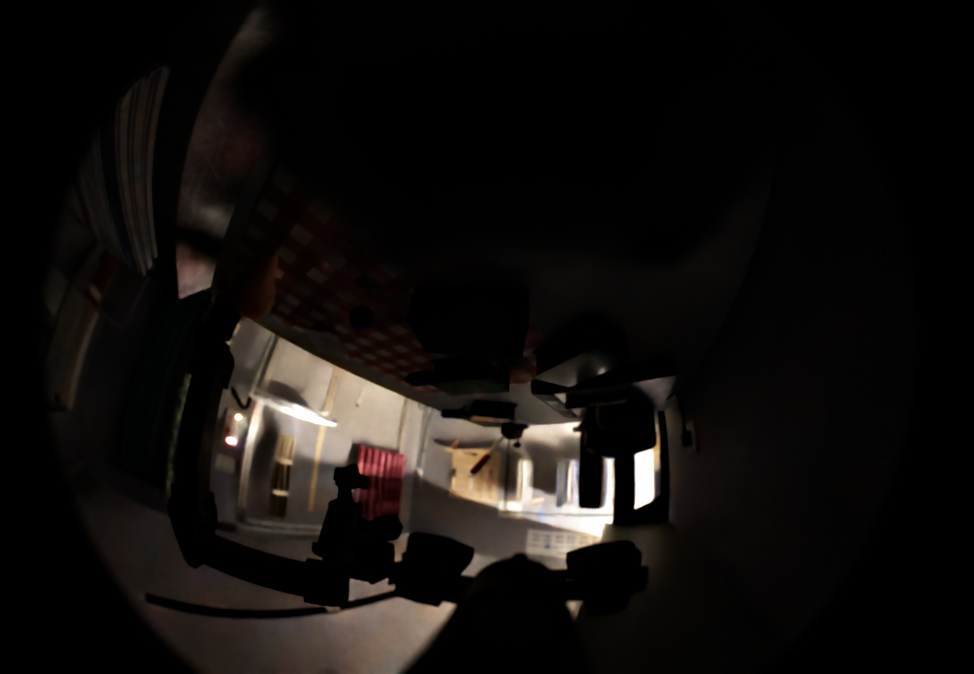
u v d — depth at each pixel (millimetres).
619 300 274
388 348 448
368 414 3051
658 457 5626
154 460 695
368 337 414
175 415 953
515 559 110
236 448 1502
